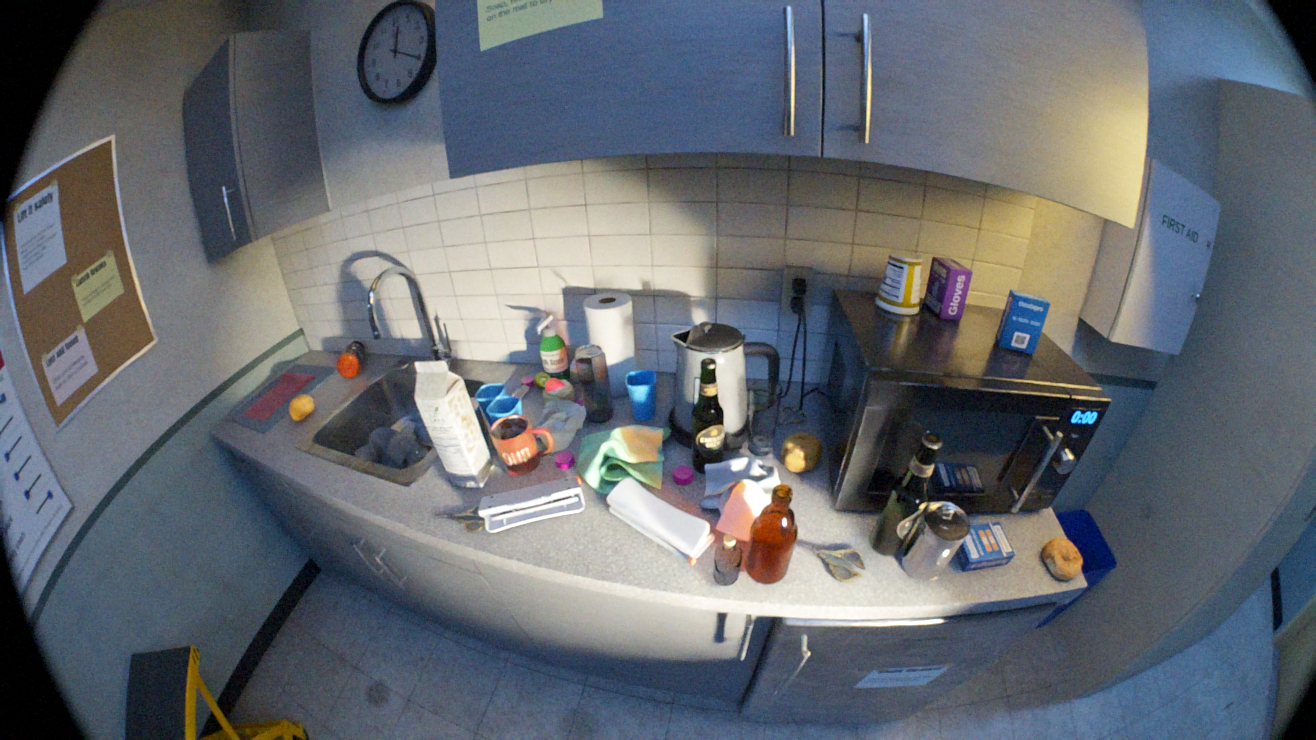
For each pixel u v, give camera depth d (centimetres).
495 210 90.9
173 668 31.2
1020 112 36.1
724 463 68.4
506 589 76.4
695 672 85.1
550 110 48.7
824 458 78.3
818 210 79.4
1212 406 50.8
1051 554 48.7
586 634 81.8
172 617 50.9
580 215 88.8
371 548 87.7
